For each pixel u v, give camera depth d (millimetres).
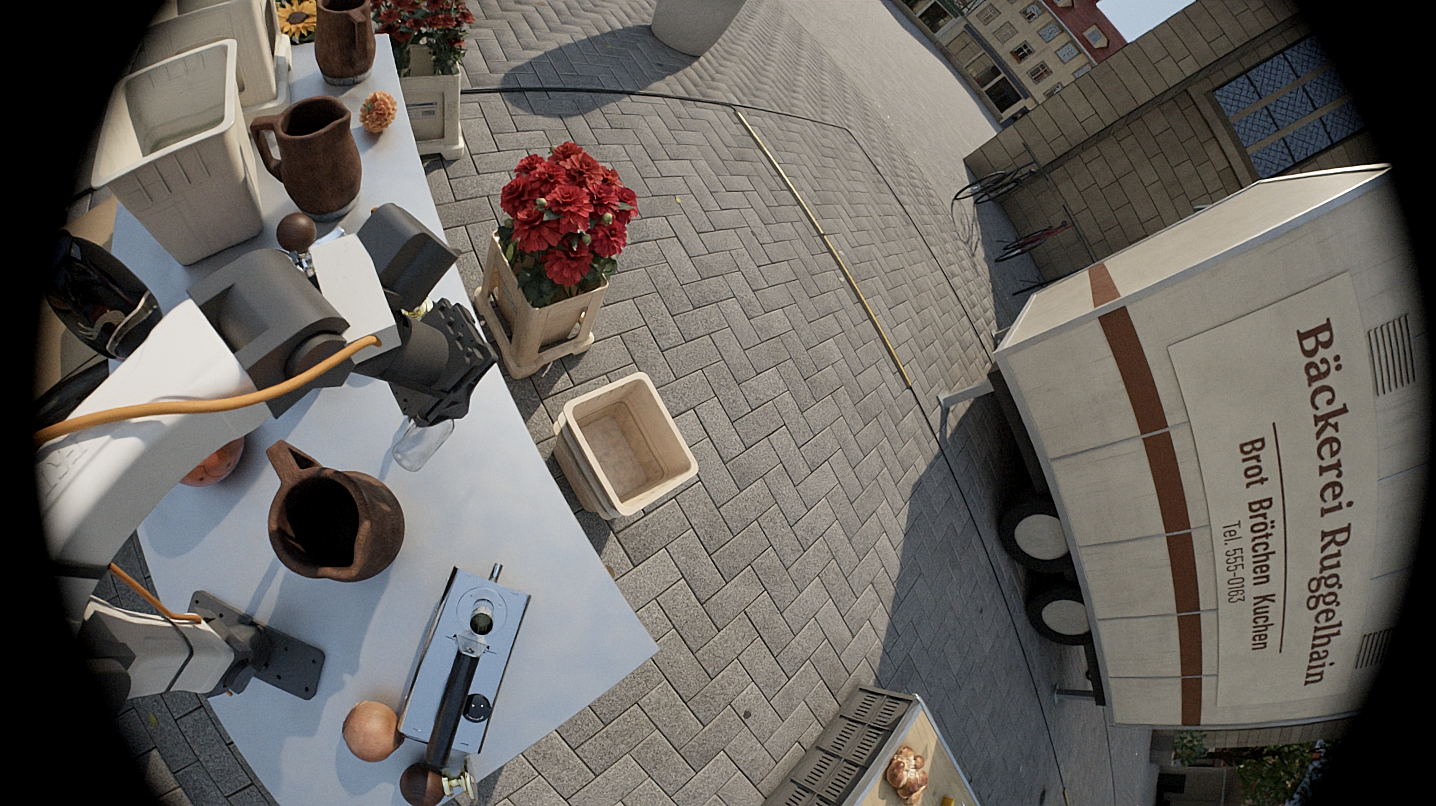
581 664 497
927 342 2449
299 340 141
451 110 942
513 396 1041
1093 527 1750
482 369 324
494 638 390
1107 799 2857
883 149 3401
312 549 310
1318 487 784
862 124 3370
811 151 2486
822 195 2329
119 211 206
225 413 114
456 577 390
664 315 1402
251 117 349
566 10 1674
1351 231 472
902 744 973
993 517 2326
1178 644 1450
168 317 90
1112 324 1402
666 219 1558
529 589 497
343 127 355
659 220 1530
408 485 449
